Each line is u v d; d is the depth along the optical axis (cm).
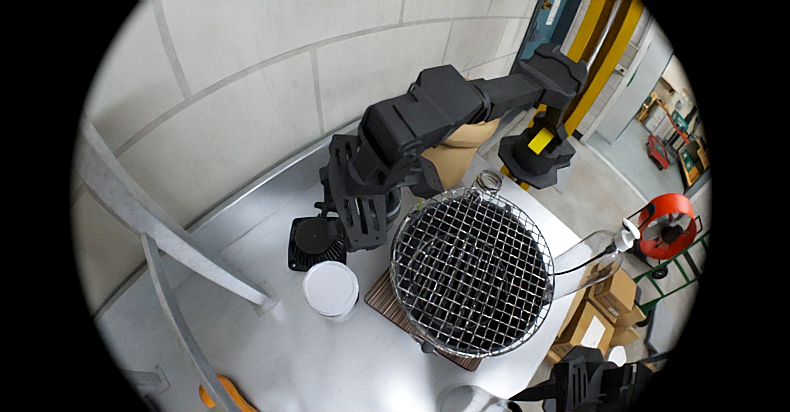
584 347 36.4
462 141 39.7
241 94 29.3
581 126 224.2
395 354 36.8
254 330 35.9
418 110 19.5
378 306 39.6
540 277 34.2
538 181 61.3
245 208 41.8
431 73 21.5
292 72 33.3
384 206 29.3
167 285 12.7
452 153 44.9
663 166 238.7
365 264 45.6
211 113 27.3
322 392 31.7
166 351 28.9
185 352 9.7
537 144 56.7
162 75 18.2
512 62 103.7
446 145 41.4
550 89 27.0
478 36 64.5
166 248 16.3
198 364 9.7
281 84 33.4
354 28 35.2
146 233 13.6
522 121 235.8
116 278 24.2
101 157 7.9
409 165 22.3
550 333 39.5
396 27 41.2
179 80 20.5
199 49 20.1
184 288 37.1
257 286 36.7
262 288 40.1
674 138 256.2
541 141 56.0
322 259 45.2
